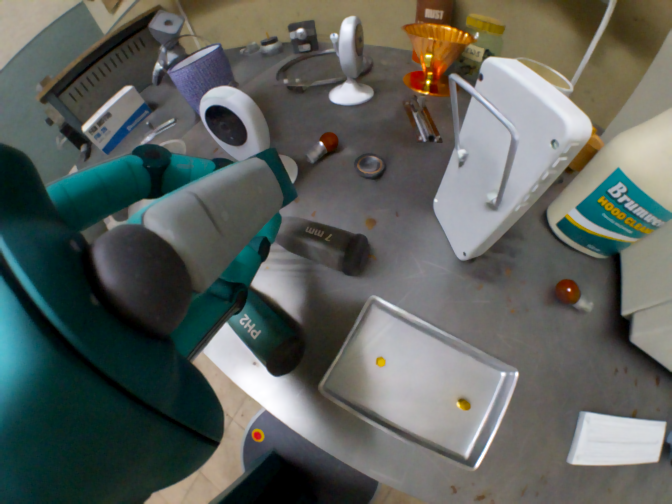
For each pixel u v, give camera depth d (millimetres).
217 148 287
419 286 175
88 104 462
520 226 185
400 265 184
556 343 138
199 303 92
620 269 147
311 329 172
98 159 393
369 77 324
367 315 167
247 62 447
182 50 469
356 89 281
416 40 227
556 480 89
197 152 293
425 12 241
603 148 101
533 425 116
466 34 223
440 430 127
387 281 180
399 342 156
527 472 101
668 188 60
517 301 158
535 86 61
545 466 98
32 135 561
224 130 162
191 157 87
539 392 126
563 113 54
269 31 475
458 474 113
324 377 140
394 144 244
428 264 182
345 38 201
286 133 276
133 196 67
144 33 483
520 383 132
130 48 477
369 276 184
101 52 377
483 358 138
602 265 154
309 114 289
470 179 130
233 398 925
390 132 254
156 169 72
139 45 499
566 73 229
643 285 101
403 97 287
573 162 185
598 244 139
